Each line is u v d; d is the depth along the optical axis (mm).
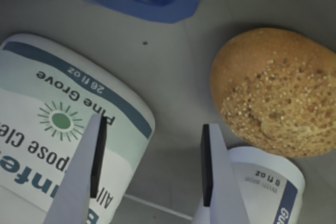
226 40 304
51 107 332
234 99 289
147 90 361
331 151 342
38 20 345
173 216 467
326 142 289
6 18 354
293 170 359
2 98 326
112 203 340
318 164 356
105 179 336
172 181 434
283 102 274
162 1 261
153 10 263
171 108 366
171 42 320
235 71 282
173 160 412
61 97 337
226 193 171
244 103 285
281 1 270
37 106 329
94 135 190
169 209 467
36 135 323
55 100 334
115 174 342
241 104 287
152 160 422
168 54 328
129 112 355
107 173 338
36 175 316
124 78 360
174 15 261
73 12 329
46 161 321
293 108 274
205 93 343
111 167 340
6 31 364
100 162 184
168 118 376
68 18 334
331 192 373
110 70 358
